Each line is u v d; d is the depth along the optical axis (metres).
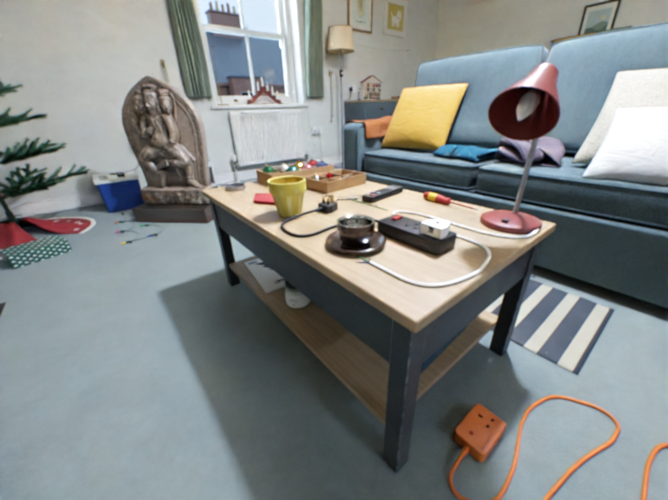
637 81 1.143
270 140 3.187
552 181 1.128
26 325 1.051
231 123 2.899
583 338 0.917
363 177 1.097
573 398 0.726
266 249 0.800
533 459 0.610
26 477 0.606
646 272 0.980
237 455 0.633
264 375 0.823
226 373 0.833
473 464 0.605
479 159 1.431
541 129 0.542
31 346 0.954
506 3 3.603
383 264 0.536
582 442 0.638
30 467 0.623
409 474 0.592
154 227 1.930
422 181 1.590
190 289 1.237
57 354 0.918
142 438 0.672
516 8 3.542
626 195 0.978
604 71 1.281
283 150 3.331
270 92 3.161
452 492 0.562
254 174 3.274
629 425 0.669
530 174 1.178
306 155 3.533
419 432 0.667
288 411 0.723
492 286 0.605
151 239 1.745
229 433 0.677
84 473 0.610
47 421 0.716
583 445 0.633
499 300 1.106
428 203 0.866
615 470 0.588
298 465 0.612
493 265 0.522
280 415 0.714
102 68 2.238
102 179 2.182
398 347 0.460
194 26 2.454
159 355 0.903
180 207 1.977
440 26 4.290
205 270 1.383
